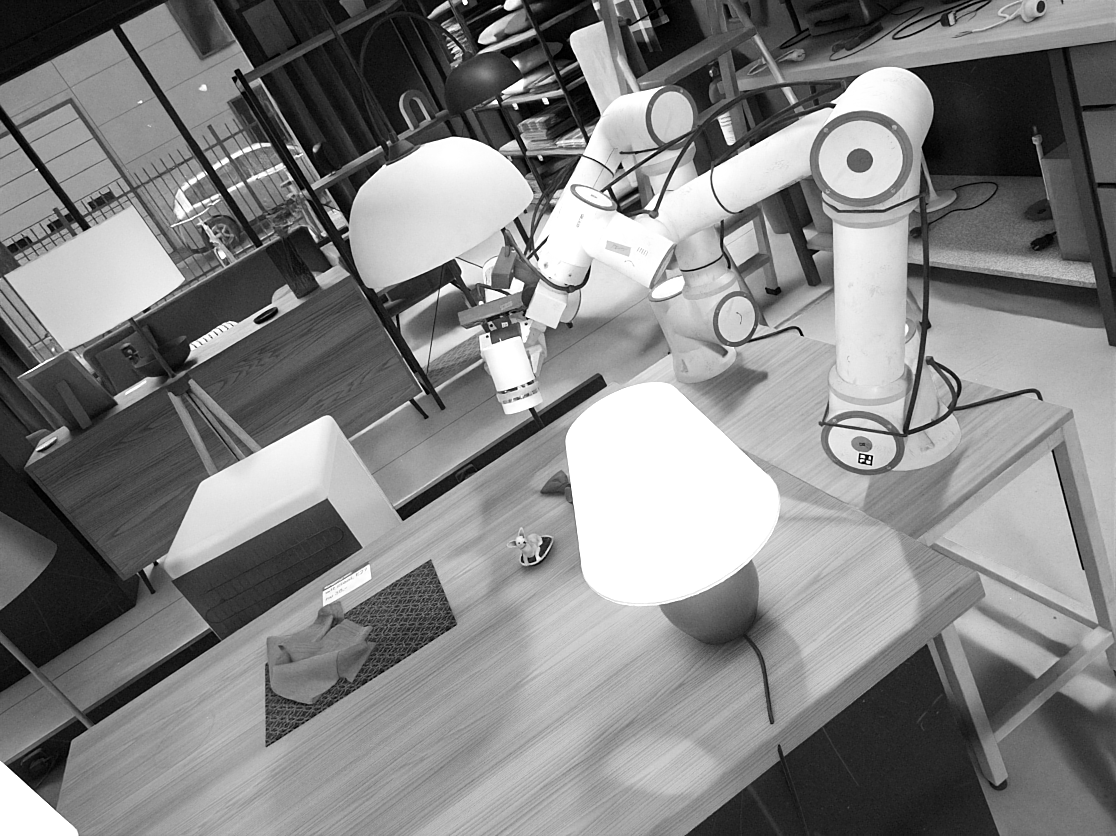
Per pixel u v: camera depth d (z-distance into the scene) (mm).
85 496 3768
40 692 3678
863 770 1118
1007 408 1408
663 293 1926
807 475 1501
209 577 1895
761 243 3463
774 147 1225
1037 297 2743
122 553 3887
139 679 3011
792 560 1172
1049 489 2053
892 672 1090
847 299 1144
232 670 1611
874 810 1147
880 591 1056
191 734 1493
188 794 1353
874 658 983
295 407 4003
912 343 1316
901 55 2372
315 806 1197
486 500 1713
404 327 5897
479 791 1082
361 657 1443
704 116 2933
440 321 5618
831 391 1250
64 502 3743
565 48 5821
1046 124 2945
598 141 1762
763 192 1269
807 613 1080
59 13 5906
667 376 2064
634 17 4545
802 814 995
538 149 6090
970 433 1398
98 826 1392
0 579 1095
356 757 1244
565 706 1138
